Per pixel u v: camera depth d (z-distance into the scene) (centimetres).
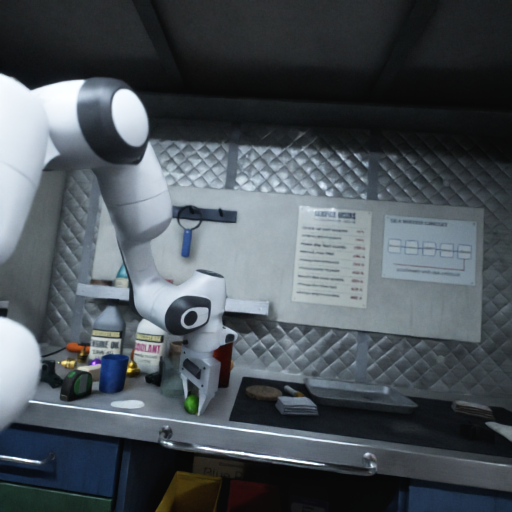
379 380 130.5
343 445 70.0
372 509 86.9
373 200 136.5
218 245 139.3
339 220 136.4
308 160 142.0
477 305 129.2
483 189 135.3
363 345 132.1
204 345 74.3
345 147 141.4
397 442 75.9
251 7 101.6
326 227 136.5
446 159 137.7
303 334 134.5
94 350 111.8
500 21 98.1
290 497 102.7
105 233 143.5
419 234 133.4
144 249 68.9
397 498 72.6
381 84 122.8
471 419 97.2
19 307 127.8
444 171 137.2
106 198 54.1
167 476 112.1
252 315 135.2
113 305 115.9
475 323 128.6
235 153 144.5
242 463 111.7
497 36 103.5
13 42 127.8
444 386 128.5
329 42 112.4
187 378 81.8
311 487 107.8
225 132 146.1
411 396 117.0
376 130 141.0
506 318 129.4
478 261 130.9
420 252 132.7
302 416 86.1
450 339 128.6
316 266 135.1
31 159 34.9
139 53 127.0
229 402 92.2
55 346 140.6
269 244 137.8
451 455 69.0
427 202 136.4
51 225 141.9
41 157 36.7
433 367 129.5
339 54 117.5
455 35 104.6
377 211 135.9
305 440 70.7
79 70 141.2
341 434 77.0
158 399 89.0
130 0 103.4
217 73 134.3
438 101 138.5
